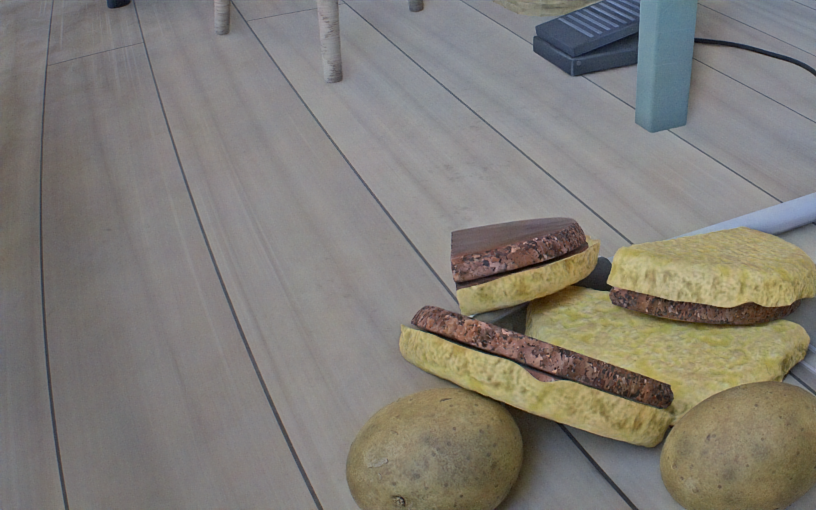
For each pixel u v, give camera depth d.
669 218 0.719
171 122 0.825
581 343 0.509
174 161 0.752
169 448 0.447
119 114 0.837
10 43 1.036
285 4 1.179
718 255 0.539
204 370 0.511
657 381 0.452
